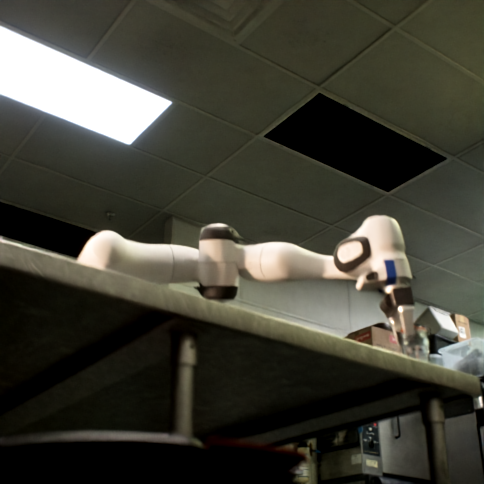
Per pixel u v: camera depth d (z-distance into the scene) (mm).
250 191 5326
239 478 627
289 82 4222
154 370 1603
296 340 1347
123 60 4080
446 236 5899
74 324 1353
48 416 2005
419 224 5726
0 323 1356
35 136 4755
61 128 4670
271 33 3869
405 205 5466
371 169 5020
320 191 5307
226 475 627
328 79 4182
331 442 5523
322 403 1827
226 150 4857
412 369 1512
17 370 1622
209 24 3808
